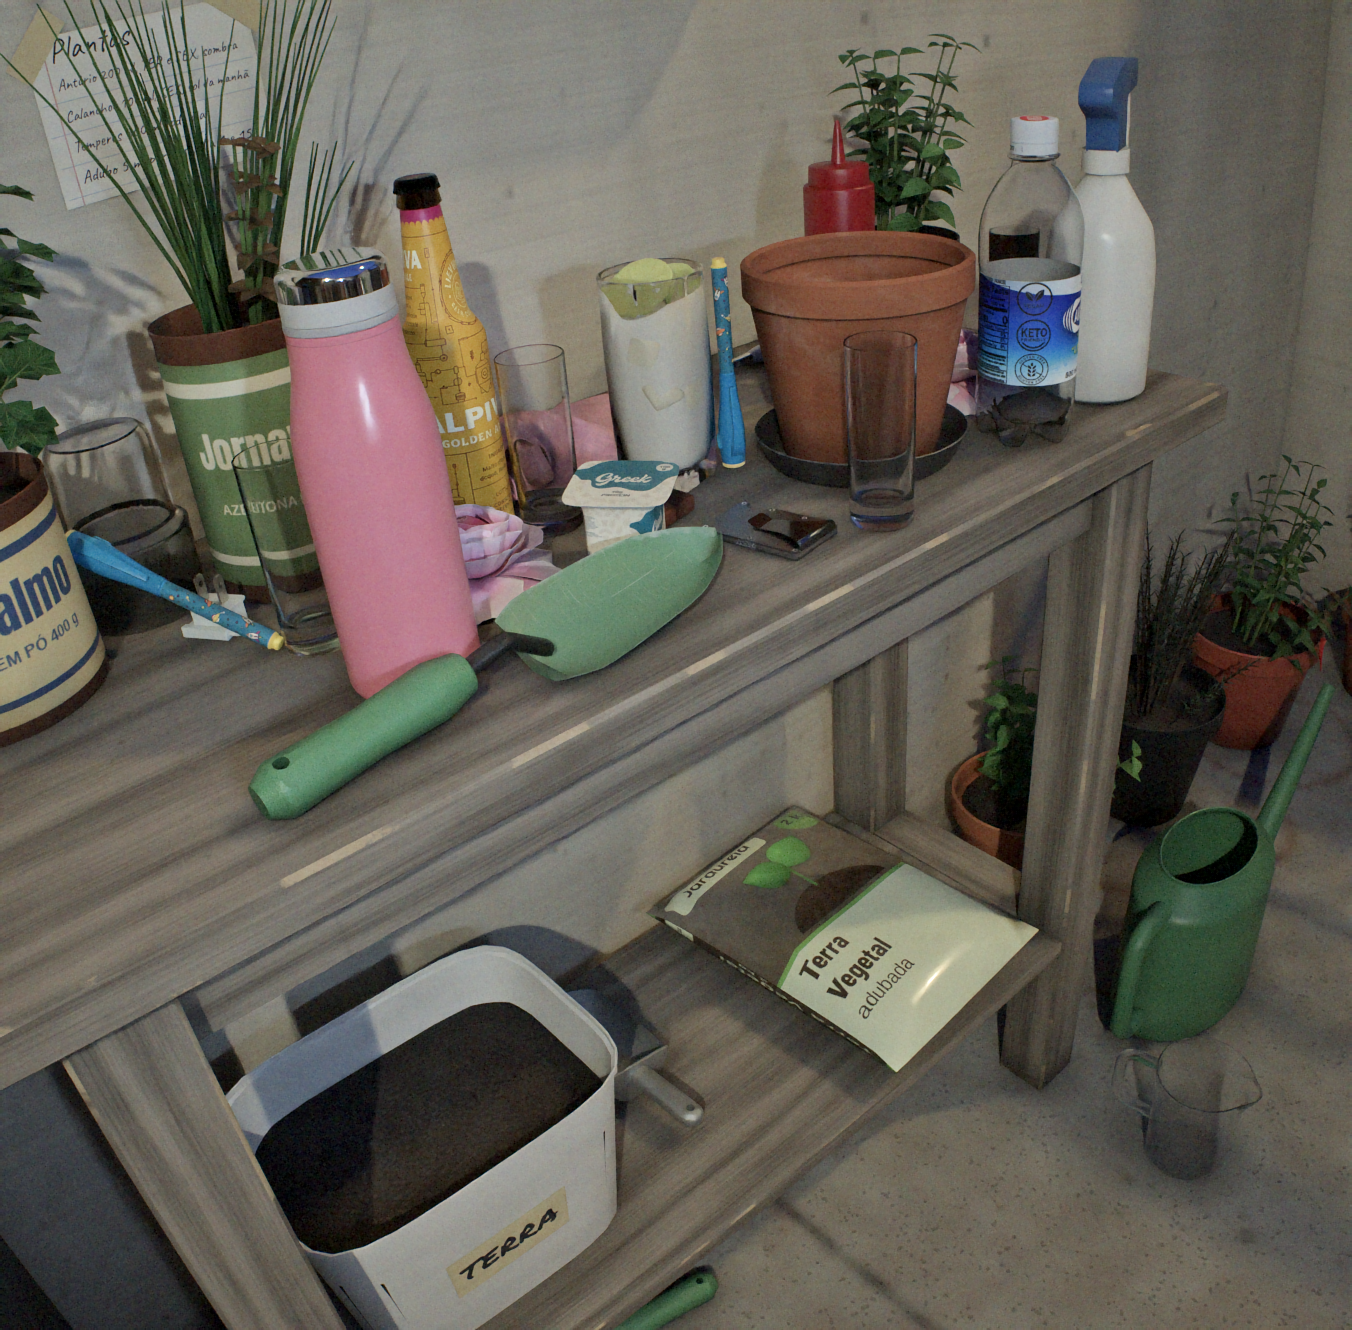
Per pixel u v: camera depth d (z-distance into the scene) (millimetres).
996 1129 1279
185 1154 563
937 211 941
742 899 1186
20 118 665
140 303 758
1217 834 1431
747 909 1172
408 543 565
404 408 543
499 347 956
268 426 672
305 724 607
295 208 805
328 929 600
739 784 1359
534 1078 925
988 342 814
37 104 668
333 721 551
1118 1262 1121
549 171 926
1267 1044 1331
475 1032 964
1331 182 1796
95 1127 950
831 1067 1083
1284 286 1856
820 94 1078
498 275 931
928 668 1532
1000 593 1584
